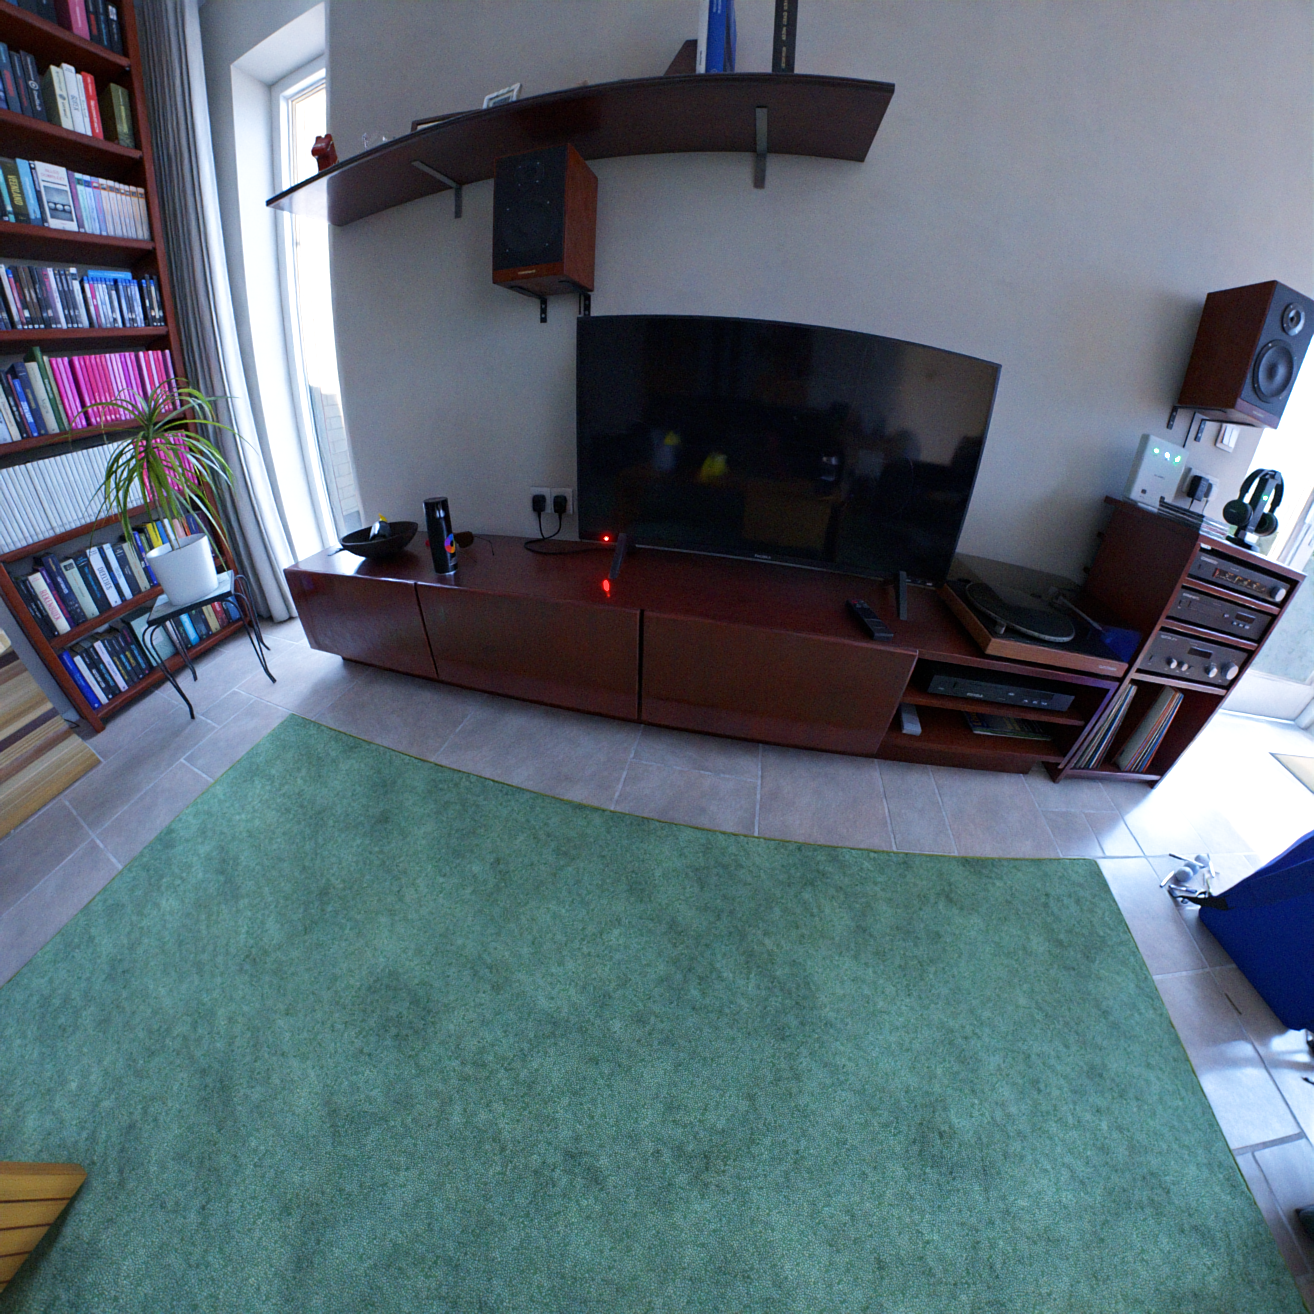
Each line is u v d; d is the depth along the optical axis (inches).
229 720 40.51
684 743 44.84
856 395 31.82
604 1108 16.91
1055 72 15.13
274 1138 11.51
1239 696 46.79
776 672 36.02
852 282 31.89
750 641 35.01
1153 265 21.30
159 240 26.50
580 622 37.43
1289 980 12.75
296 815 31.24
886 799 38.43
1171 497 29.11
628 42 21.48
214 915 21.43
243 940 20.70
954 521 35.12
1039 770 40.64
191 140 22.43
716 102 20.06
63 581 28.64
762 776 41.17
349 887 26.84
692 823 36.19
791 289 33.57
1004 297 28.49
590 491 41.31
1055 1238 8.18
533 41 21.79
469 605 39.03
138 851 23.63
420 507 54.21
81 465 27.96
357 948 22.88
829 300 33.35
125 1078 10.57
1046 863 29.66
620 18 20.01
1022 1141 12.73
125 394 30.76
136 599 38.25
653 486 39.88
